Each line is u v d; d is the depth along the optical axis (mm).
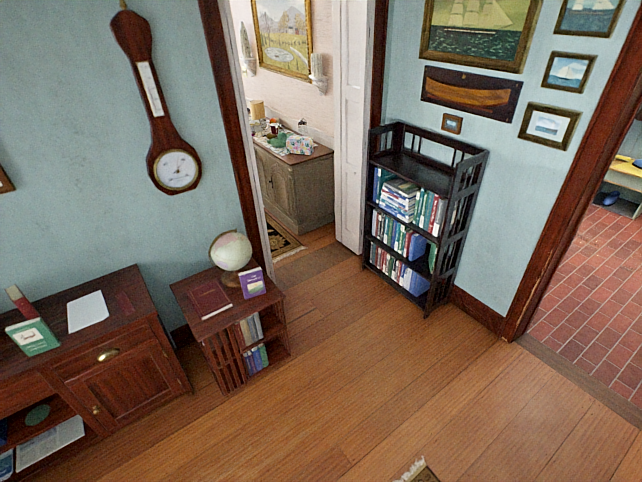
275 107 3810
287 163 2948
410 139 2384
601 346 2294
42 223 1543
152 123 1583
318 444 1841
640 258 3008
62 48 1310
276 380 2148
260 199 2184
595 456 1764
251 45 3727
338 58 2351
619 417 1919
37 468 1660
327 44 2717
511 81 1687
